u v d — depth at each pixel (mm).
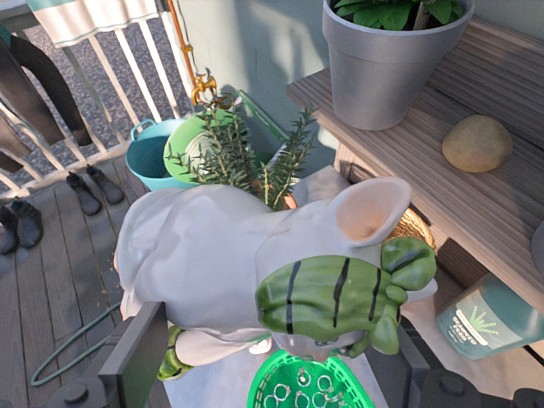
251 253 108
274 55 773
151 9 1302
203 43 1233
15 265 1554
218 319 112
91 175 1797
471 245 273
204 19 1097
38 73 1294
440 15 259
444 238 482
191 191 153
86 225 1679
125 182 1844
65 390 75
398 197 74
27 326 1357
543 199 287
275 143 1054
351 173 629
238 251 112
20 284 1484
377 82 295
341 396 405
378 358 102
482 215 282
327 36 295
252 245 109
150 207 173
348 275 82
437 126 357
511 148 273
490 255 260
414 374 82
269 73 854
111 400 78
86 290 1440
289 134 918
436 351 442
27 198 1822
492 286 338
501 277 261
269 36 759
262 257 93
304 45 656
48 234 1651
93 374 86
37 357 1275
